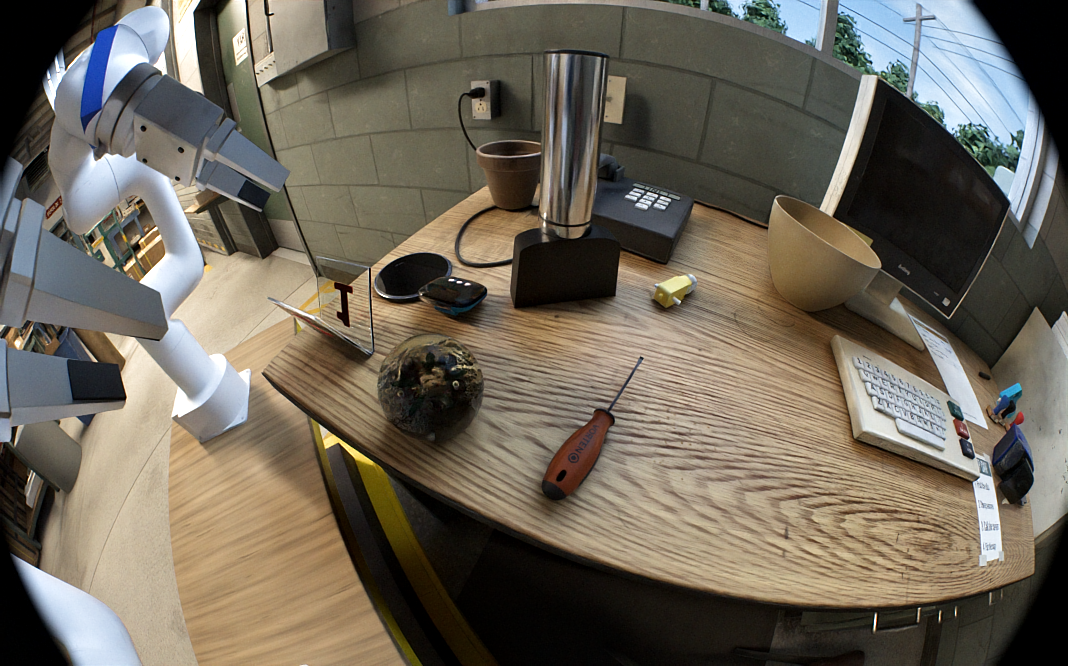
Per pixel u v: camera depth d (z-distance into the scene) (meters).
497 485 0.215
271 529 0.299
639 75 0.503
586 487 0.215
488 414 0.254
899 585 0.109
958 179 0.137
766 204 0.576
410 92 0.702
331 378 0.272
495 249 0.418
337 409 0.250
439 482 0.215
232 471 0.341
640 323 0.327
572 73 0.177
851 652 0.196
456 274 0.379
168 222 0.234
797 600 0.139
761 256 0.449
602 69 0.177
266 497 0.327
